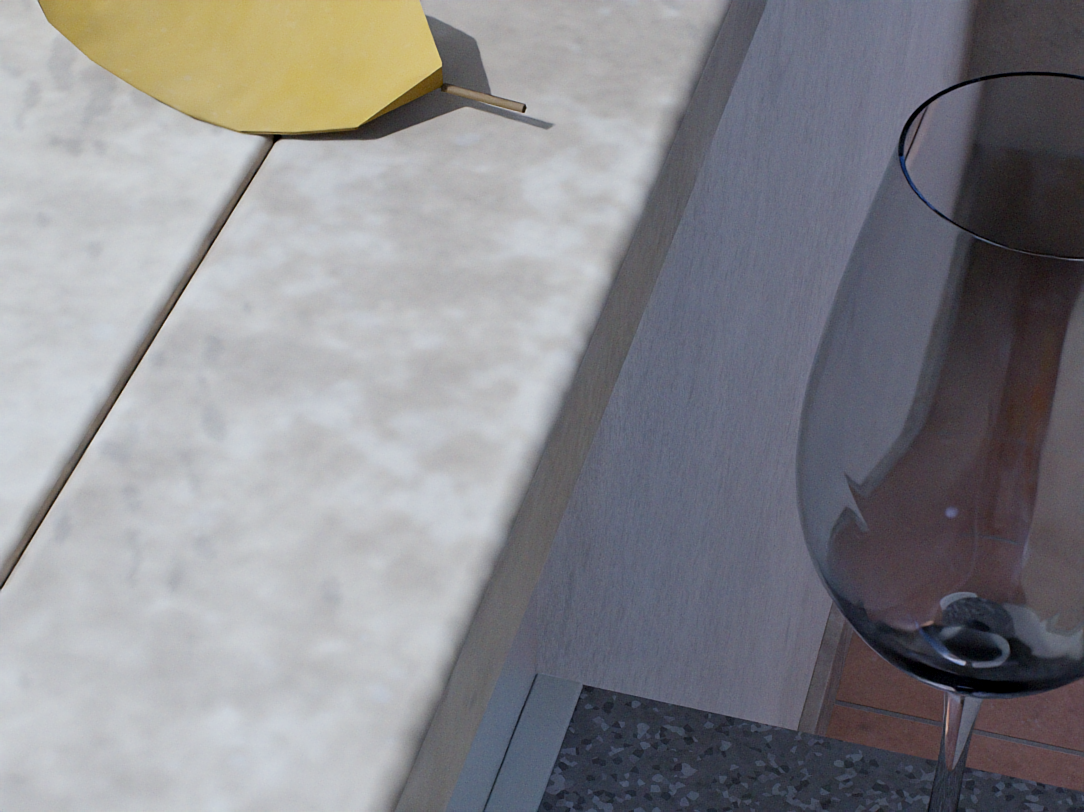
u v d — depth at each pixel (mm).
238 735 302
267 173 386
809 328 1270
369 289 365
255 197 381
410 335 357
